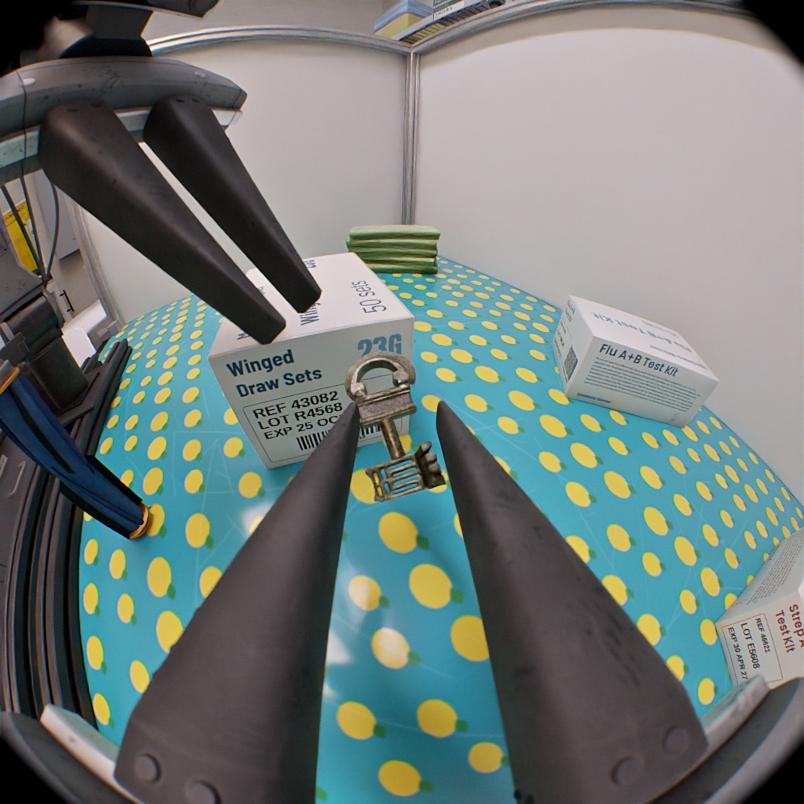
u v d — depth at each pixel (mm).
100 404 237
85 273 754
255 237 85
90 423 202
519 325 418
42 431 72
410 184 660
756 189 98
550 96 262
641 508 183
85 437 186
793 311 117
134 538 146
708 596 109
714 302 229
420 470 116
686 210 207
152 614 109
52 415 82
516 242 506
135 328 438
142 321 463
